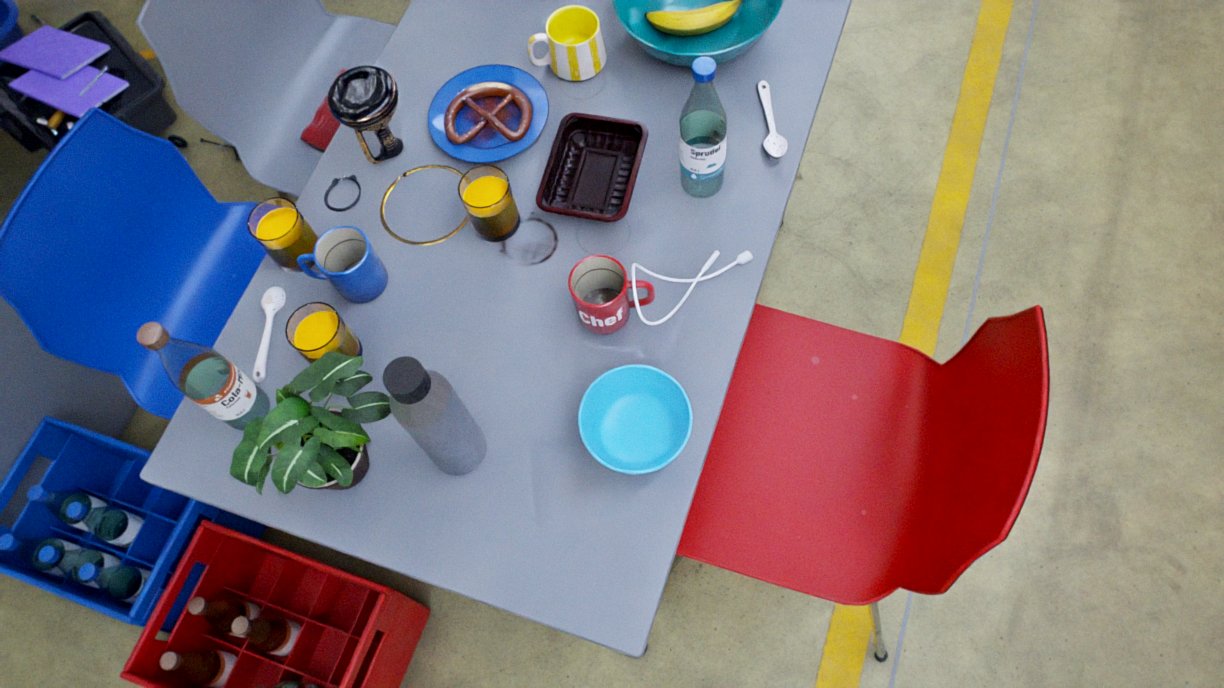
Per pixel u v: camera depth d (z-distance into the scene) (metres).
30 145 2.212
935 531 1.309
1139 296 2.024
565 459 1.202
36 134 2.202
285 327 1.320
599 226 1.352
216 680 1.707
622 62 1.482
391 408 1.031
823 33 1.475
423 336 1.296
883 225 2.152
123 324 1.575
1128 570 1.780
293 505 1.204
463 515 1.180
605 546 1.149
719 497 1.439
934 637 1.756
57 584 1.780
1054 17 2.377
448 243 1.360
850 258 2.121
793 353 1.529
